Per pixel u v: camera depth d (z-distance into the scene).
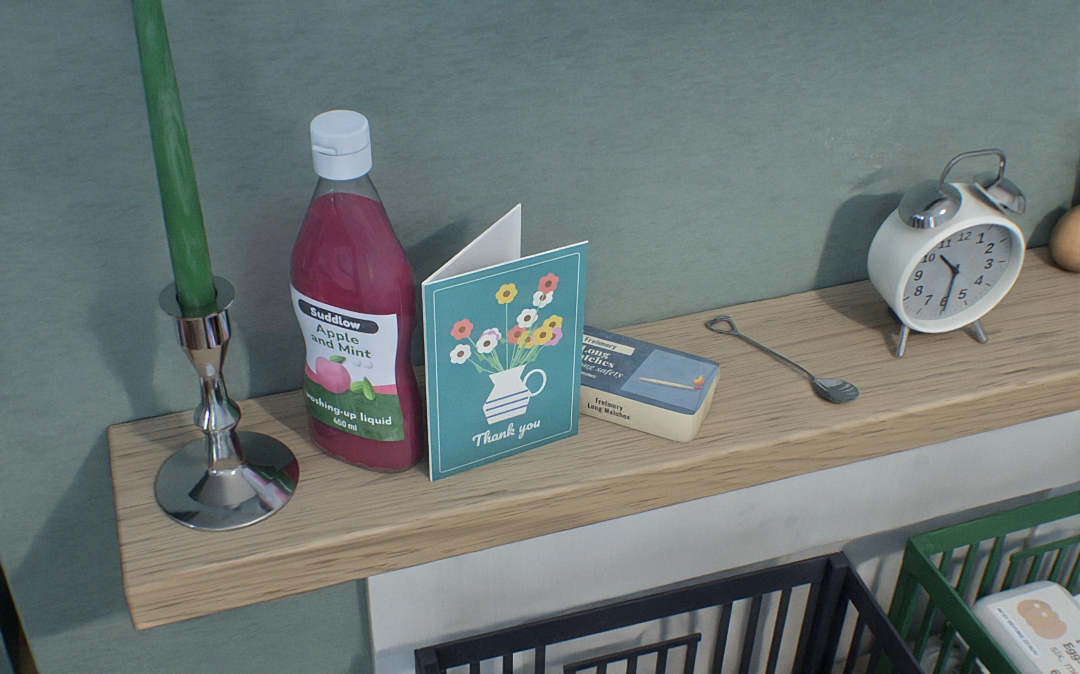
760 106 0.856
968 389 0.876
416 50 0.751
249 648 1.002
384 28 0.736
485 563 1.008
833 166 0.908
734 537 1.093
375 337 0.730
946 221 0.832
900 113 0.899
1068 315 0.948
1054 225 1.019
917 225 0.839
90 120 0.711
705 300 0.943
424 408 0.850
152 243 0.768
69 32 0.679
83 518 0.873
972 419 0.886
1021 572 1.280
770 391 0.871
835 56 0.852
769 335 0.922
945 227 0.840
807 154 0.894
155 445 0.816
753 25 0.817
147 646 0.964
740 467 0.835
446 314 0.723
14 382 0.793
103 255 0.762
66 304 0.773
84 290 0.772
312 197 0.785
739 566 1.119
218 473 0.771
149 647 0.966
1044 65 0.917
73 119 0.708
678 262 0.913
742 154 0.875
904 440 0.874
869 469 1.099
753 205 0.905
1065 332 0.931
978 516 1.211
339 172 0.679
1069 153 0.978
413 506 0.776
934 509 1.165
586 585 1.065
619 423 0.838
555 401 0.805
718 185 0.884
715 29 0.809
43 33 0.675
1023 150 0.960
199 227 0.675
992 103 0.922
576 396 0.811
